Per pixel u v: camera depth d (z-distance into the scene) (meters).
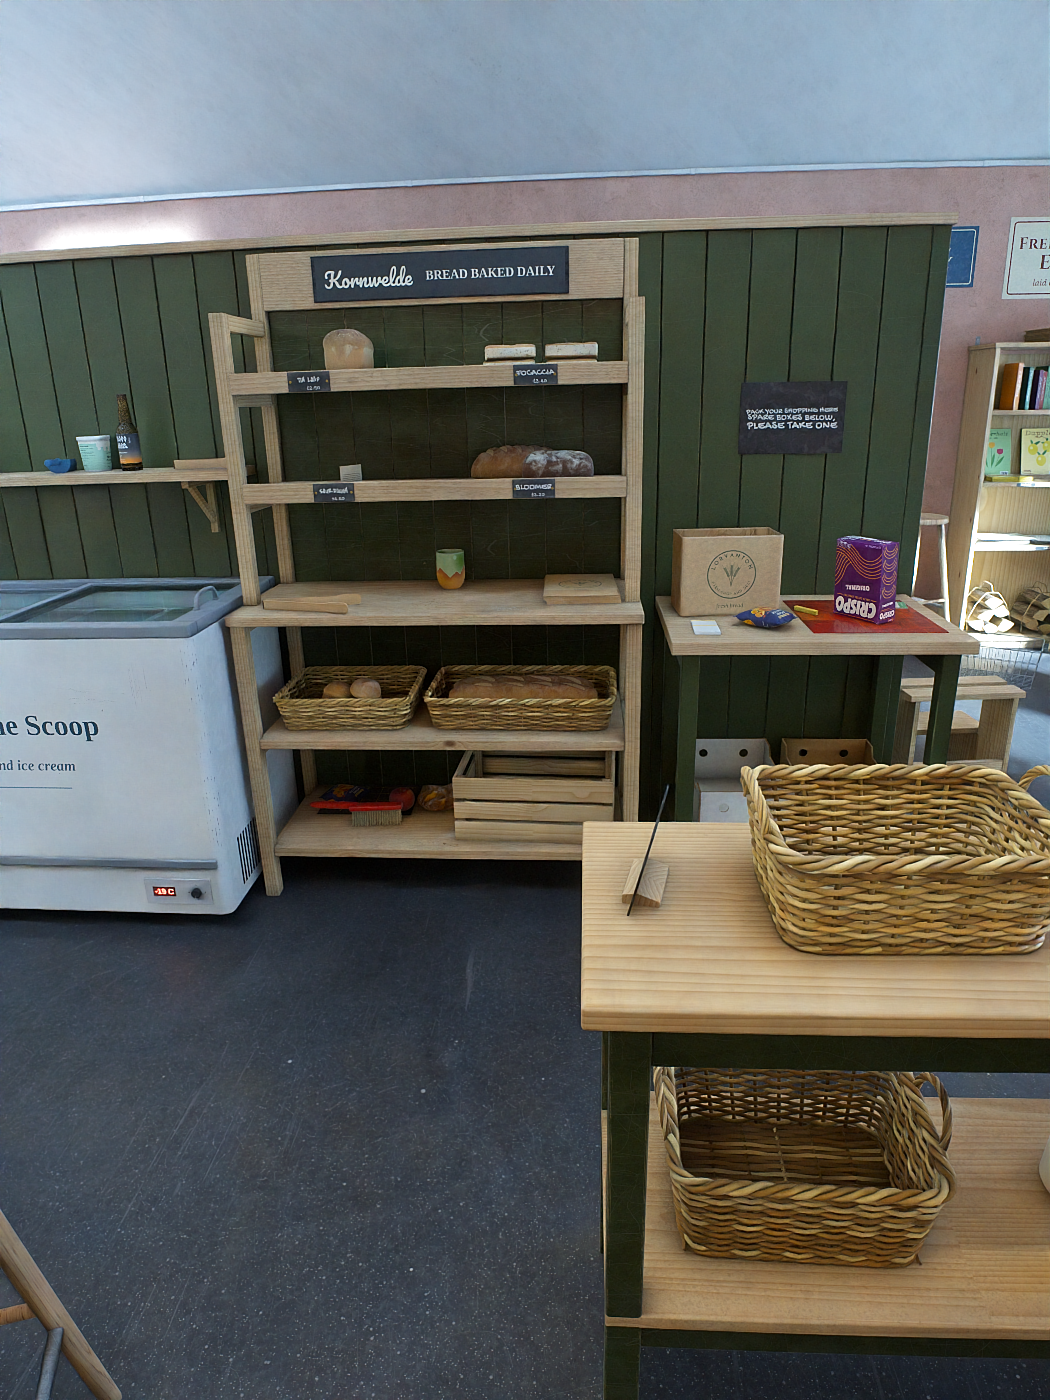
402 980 2.208
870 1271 1.097
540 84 4.085
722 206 4.558
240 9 3.763
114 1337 1.351
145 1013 2.104
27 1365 1.308
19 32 3.856
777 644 2.169
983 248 4.529
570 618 2.244
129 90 4.134
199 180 4.634
